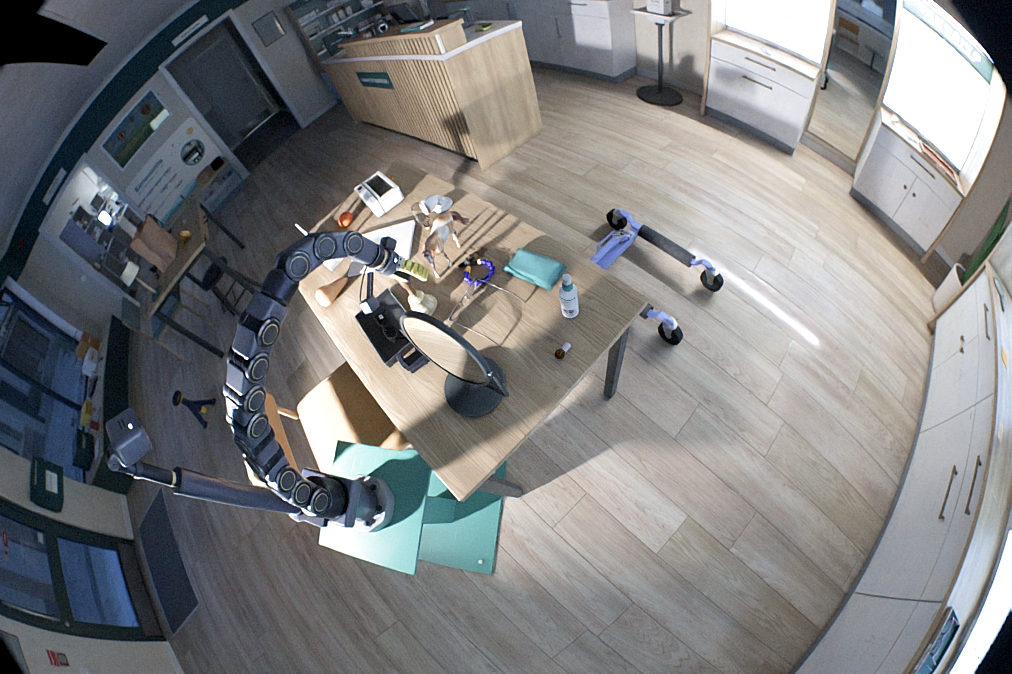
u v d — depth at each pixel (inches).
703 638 38.06
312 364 77.56
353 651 48.30
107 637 30.08
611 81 102.69
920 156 31.03
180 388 89.99
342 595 53.75
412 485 36.63
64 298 85.80
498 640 45.87
